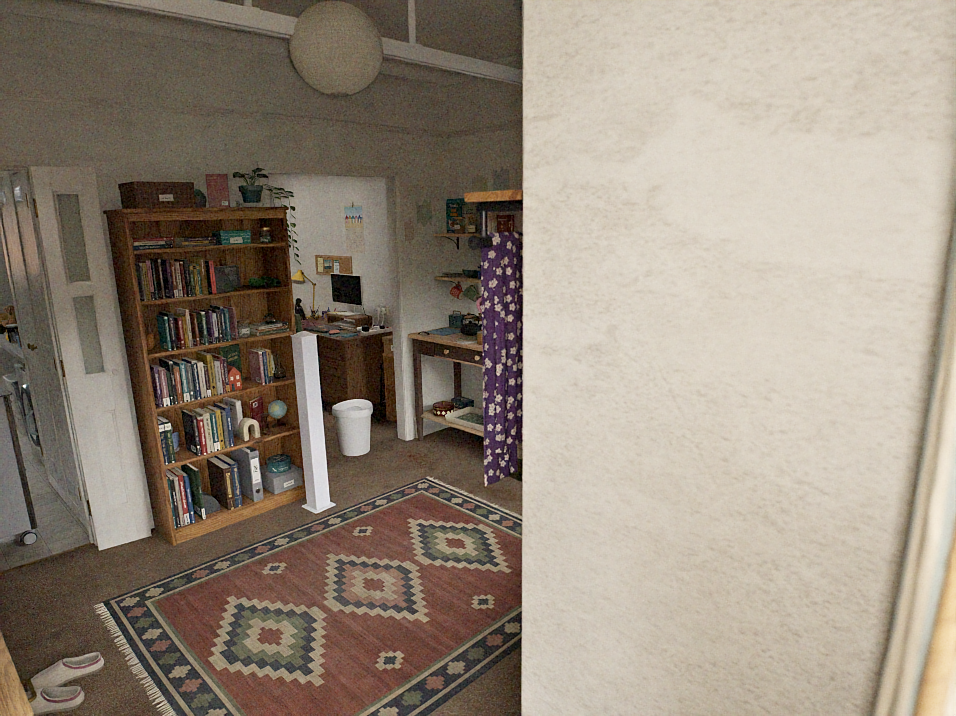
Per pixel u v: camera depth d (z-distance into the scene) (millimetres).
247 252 3679
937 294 613
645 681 970
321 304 6429
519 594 2866
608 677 1023
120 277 3116
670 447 863
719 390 797
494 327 1456
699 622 881
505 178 4413
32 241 3060
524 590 1128
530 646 1145
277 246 3609
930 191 601
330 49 2166
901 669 359
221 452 3462
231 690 2285
